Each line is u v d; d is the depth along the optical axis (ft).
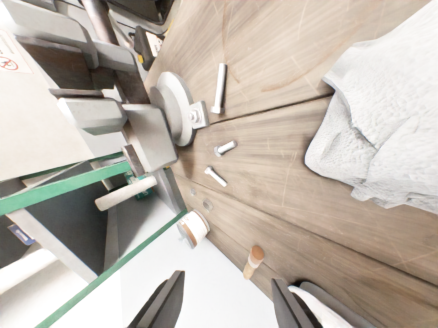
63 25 0.305
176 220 1.852
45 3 2.475
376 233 0.295
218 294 0.974
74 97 0.341
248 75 0.364
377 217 0.282
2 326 1.064
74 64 0.366
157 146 0.594
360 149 0.194
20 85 2.456
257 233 0.658
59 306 1.120
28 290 1.322
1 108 2.334
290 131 0.342
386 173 0.170
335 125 0.239
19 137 2.508
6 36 2.291
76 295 1.089
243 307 0.879
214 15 0.366
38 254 1.069
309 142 0.320
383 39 0.174
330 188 0.327
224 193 0.742
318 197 0.358
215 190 0.813
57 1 2.680
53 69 0.368
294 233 0.476
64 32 0.308
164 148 0.623
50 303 1.158
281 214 0.485
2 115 2.349
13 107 2.425
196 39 0.446
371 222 0.293
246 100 0.400
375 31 0.195
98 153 3.455
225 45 0.378
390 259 0.295
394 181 0.168
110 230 2.000
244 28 0.323
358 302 0.398
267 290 0.846
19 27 0.264
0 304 1.243
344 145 0.216
